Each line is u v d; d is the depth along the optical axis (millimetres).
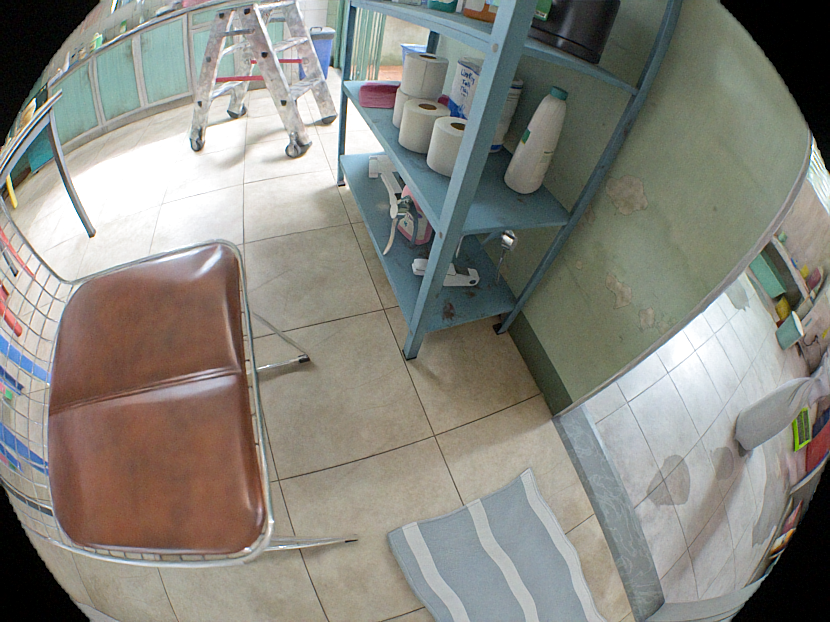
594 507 728
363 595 556
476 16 497
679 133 367
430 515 690
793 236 1448
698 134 333
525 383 928
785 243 1581
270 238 1097
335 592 551
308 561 583
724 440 886
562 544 658
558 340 810
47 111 404
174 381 327
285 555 581
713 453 850
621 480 780
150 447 266
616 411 913
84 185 1174
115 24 972
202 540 220
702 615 285
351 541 615
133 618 325
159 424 285
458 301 878
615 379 667
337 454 742
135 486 232
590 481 769
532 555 641
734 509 701
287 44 1097
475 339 989
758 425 776
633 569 609
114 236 999
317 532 627
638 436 869
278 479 682
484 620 537
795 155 155
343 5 1891
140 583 417
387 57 2561
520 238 867
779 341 1372
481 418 851
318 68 1379
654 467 810
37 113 312
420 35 2437
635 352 581
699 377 1051
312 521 640
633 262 547
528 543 660
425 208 595
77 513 185
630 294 570
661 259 484
